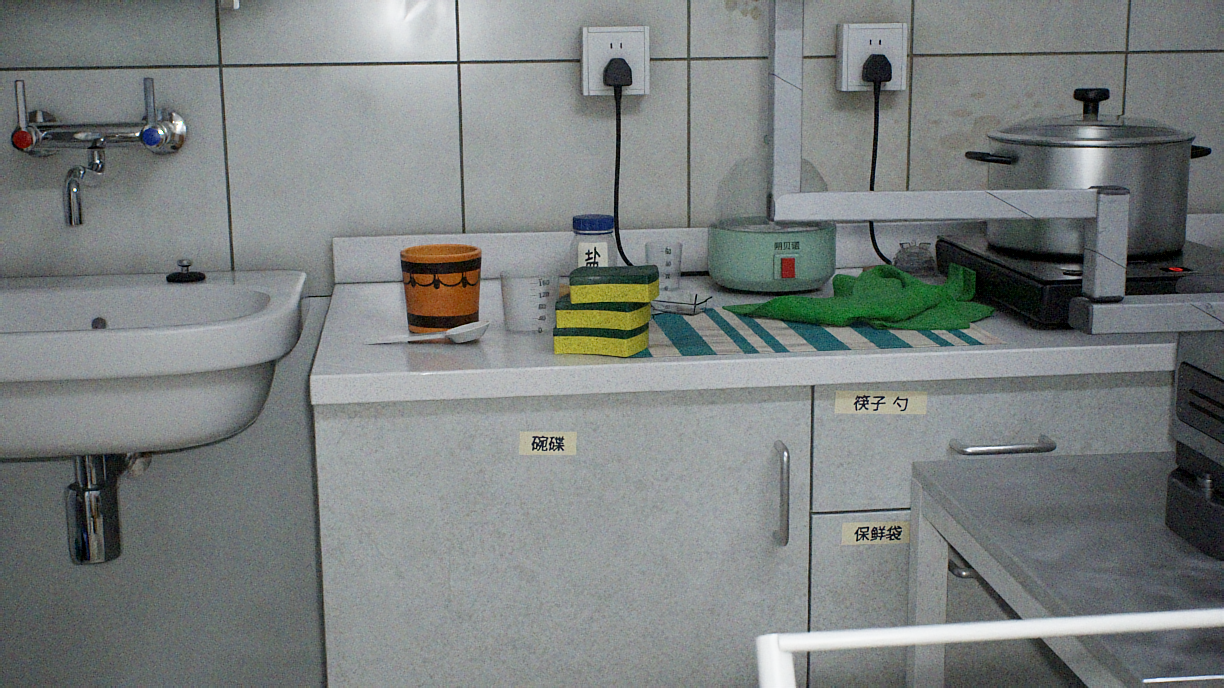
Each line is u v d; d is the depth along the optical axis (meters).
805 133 2.112
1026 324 1.742
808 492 1.635
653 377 1.574
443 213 2.075
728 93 2.088
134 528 2.114
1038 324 1.741
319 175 2.046
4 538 2.096
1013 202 1.232
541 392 1.563
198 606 2.147
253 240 2.052
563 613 1.629
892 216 1.234
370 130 2.042
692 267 2.110
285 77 2.016
